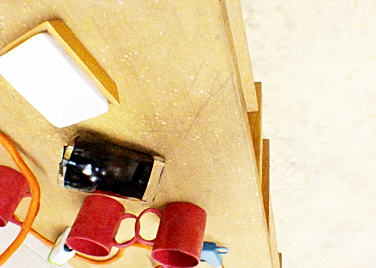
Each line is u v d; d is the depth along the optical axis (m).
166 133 0.444
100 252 0.582
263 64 1.315
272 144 1.649
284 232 2.291
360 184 1.777
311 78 1.326
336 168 1.709
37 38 0.300
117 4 0.315
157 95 0.396
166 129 0.438
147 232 0.680
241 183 0.502
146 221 0.643
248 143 0.435
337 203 1.941
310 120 1.494
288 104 1.446
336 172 1.732
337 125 1.489
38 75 0.368
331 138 1.555
